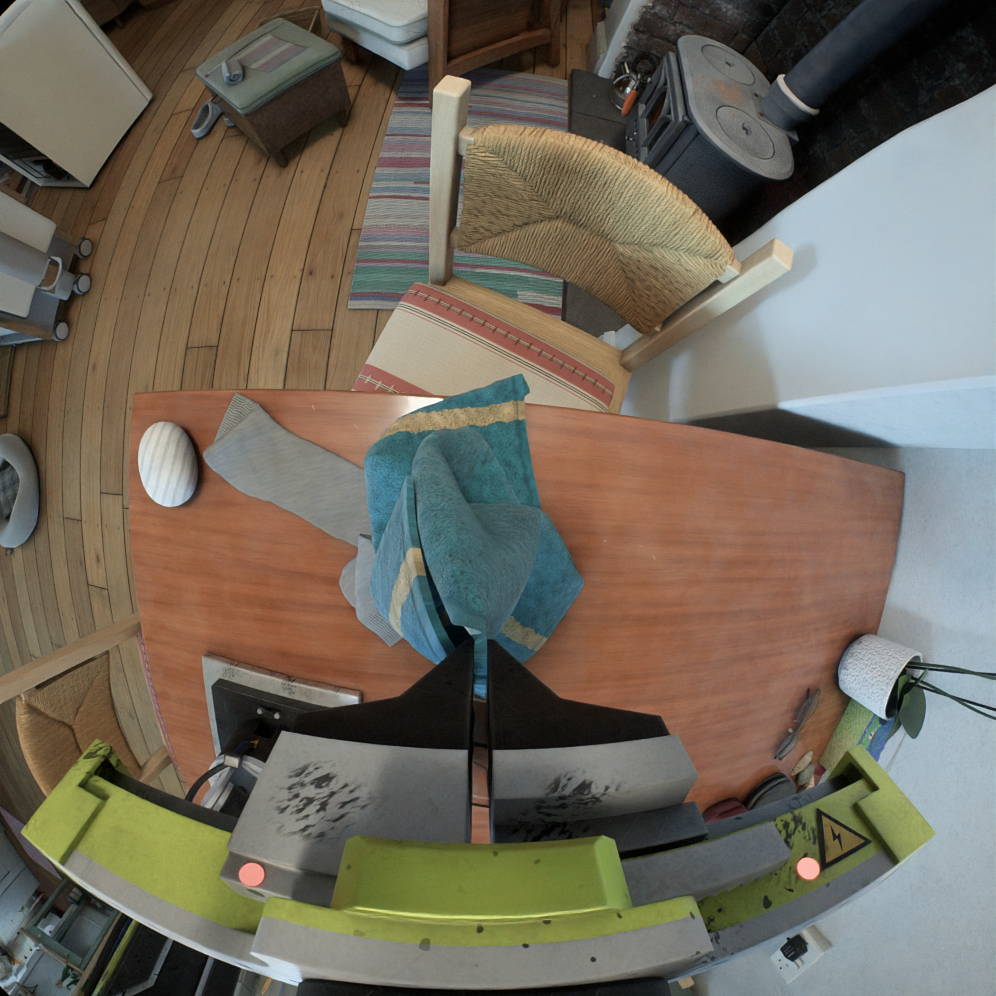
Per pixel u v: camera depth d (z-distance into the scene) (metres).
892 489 0.432
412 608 0.155
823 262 0.299
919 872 0.214
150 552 0.317
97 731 0.427
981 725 0.233
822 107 0.488
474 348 0.583
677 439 0.374
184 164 0.831
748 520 0.395
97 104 0.493
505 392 0.335
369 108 0.910
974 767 0.217
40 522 0.883
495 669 0.103
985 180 0.089
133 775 0.479
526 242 0.463
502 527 0.254
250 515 0.330
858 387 0.280
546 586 0.348
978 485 0.307
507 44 0.743
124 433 0.927
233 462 0.316
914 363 0.213
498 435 0.347
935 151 0.121
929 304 0.185
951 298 0.162
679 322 0.469
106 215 0.795
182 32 0.649
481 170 0.339
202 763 0.344
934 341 0.188
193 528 0.322
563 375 0.602
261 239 0.931
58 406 0.861
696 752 0.424
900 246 0.198
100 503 0.932
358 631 0.353
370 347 1.019
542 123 0.986
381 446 0.318
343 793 0.052
